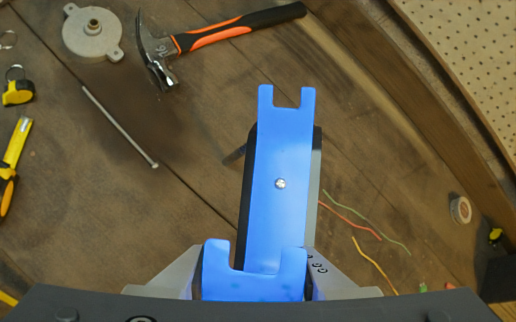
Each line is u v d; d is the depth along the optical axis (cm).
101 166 44.2
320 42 70.3
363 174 65.8
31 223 37.8
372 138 69.5
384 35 67.0
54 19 45.5
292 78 63.8
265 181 24.1
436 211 73.7
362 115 69.9
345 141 65.6
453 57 63.1
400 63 69.1
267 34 64.1
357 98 70.6
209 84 55.4
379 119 72.1
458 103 72.2
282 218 23.6
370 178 66.2
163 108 50.5
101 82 47.0
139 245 43.9
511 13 49.8
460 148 74.6
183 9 57.0
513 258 72.9
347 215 61.1
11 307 97.9
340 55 72.1
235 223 51.1
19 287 101.8
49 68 43.7
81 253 40.0
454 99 72.2
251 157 24.6
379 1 66.3
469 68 62.6
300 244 23.1
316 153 24.3
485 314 7.6
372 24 66.4
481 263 78.5
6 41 41.0
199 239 48.0
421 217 70.6
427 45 64.3
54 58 44.3
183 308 8.5
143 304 8.5
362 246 60.9
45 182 40.0
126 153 46.2
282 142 24.4
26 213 37.8
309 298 12.3
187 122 51.8
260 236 23.5
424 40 64.0
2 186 31.9
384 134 71.6
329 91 67.3
